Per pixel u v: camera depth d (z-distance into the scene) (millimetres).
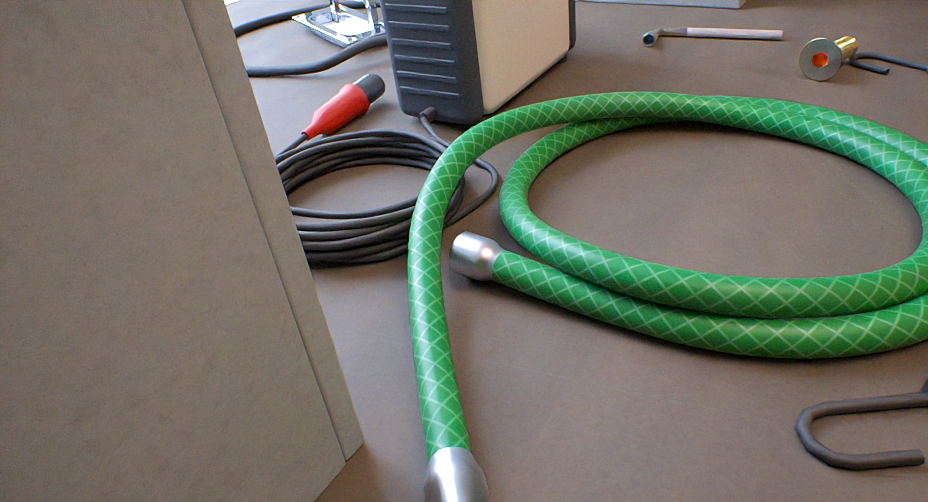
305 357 219
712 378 268
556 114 419
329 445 241
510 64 489
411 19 452
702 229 353
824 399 254
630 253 343
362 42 622
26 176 134
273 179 190
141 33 148
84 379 155
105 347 157
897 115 434
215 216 176
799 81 494
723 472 233
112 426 164
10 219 133
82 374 154
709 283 268
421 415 254
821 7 625
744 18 624
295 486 230
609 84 530
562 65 576
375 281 348
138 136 152
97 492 164
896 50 522
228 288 185
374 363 297
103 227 150
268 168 187
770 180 386
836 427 243
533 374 281
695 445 243
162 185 160
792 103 427
